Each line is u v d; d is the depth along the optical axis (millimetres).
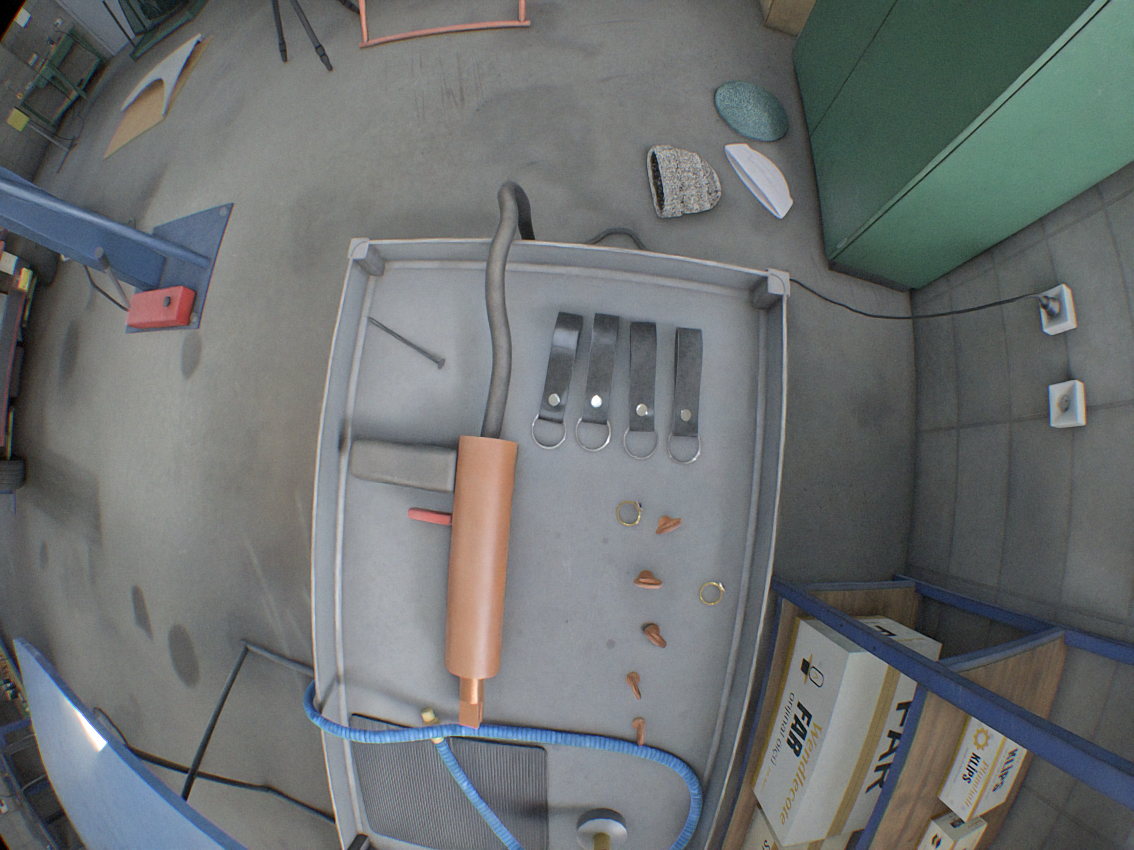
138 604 1078
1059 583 476
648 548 355
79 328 1173
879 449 1090
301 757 1043
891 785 410
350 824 321
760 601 317
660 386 363
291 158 1181
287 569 1087
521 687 348
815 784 669
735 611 350
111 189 1234
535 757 339
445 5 1225
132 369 1143
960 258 810
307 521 1096
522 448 361
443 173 1159
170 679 1057
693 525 356
